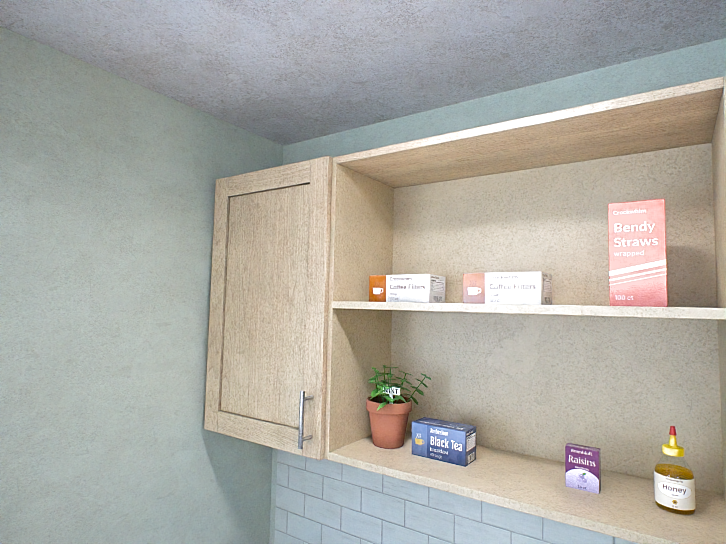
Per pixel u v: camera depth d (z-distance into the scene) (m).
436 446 1.080
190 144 1.380
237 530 1.493
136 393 1.224
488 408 1.195
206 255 1.418
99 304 1.151
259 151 1.611
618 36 0.981
